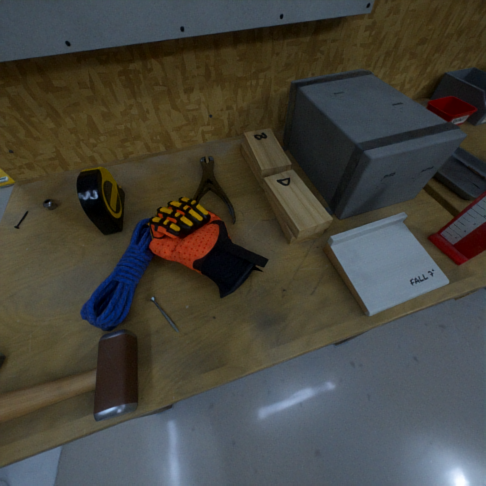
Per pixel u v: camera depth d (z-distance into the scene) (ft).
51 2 1.087
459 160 1.822
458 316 3.959
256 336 1.143
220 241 1.236
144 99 1.682
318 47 1.764
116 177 1.853
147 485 2.895
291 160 1.917
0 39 1.128
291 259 1.385
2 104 1.463
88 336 1.164
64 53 1.236
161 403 0.998
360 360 3.619
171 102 1.753
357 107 1.415
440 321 3.920
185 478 2.922
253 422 3.220
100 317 1.026
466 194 1.578
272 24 1.413
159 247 1.194
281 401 3.348
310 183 1.755
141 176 1.852
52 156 1.797
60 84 1.472
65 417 0.979
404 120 1.319
